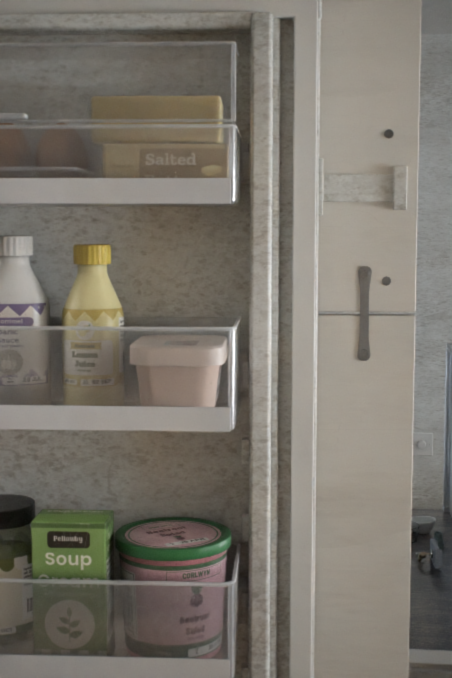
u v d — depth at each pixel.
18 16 0.855
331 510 0.952
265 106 0.837
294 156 0.866
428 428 3.940
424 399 3.930
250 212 0.848
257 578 0.876
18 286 0.841
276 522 0.903
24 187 0.788
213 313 0.898
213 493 0.914
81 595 0.826
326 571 0.958
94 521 0.822
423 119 3.828
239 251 0.891
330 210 0.925
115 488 0.918
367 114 0.915
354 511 0.951
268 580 0.877
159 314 0.900
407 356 0.934
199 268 0.895
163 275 0.897
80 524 0.820
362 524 0.952
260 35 0.836
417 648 2.367
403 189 0.913
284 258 0.890
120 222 0.894
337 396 0.942
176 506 0.917
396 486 0.947
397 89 0.911
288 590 0.919
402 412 0.939
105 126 0.781
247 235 0.890
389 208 0.922
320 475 0.950
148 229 0.893
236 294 0.895
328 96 0.916
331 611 0.962
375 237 0.925
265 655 0.883
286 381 0.901
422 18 3.513
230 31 0.861
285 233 0.888
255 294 0.852
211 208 0.889
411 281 0.927
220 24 0.848
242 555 0.918
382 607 0.959
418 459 3.955
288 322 0.895
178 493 0.915
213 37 0.874
